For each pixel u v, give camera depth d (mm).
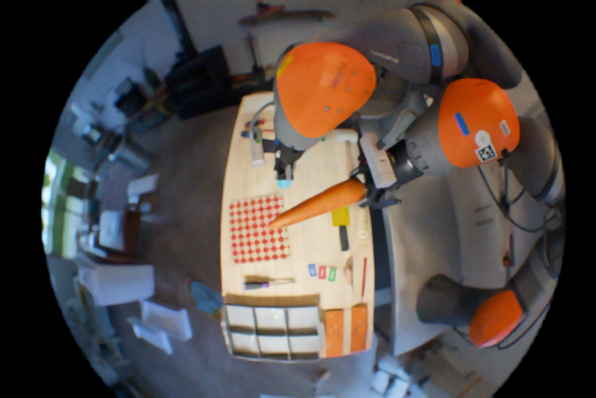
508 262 396
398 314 507
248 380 1028
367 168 321
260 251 590
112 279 650
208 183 1493
